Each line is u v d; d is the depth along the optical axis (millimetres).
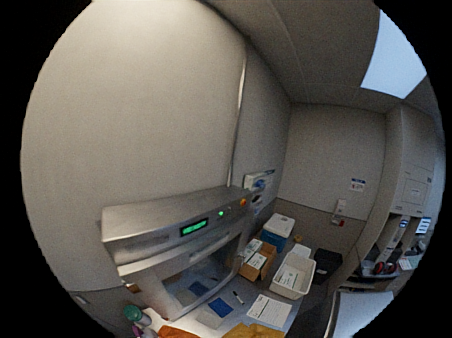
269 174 1301
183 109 422
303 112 1514
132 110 278
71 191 138
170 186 439
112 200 259
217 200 484
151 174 370
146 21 168
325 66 641
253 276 686
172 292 416
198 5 262
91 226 183
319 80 868
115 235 164
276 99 1137
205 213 381
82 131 161
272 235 1072
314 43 460
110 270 195
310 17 265
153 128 349
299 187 1583
